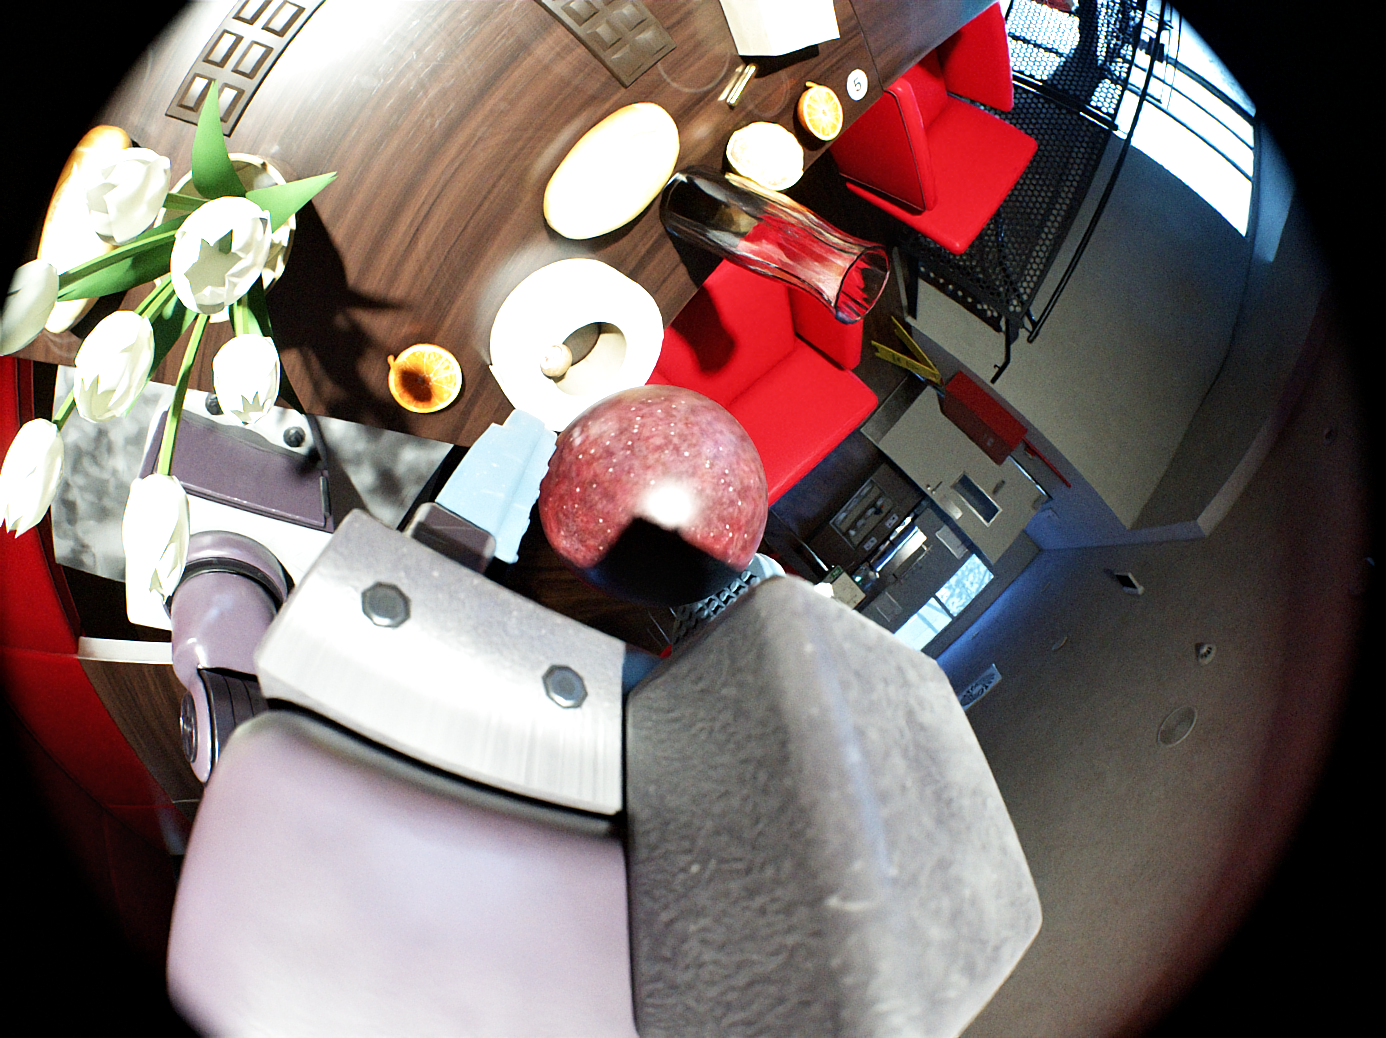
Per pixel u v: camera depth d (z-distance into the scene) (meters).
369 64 0.114
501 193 0.249
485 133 0.204
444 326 0.304
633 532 0.079
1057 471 2.615
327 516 0.310
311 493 0.305
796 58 0.253
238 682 0.172
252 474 0.247
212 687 0.145
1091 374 2.267
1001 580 5.171
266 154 0.112
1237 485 0.880
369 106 0.138
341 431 0.392
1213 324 1.380
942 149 0.624
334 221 0.183
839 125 0.314
